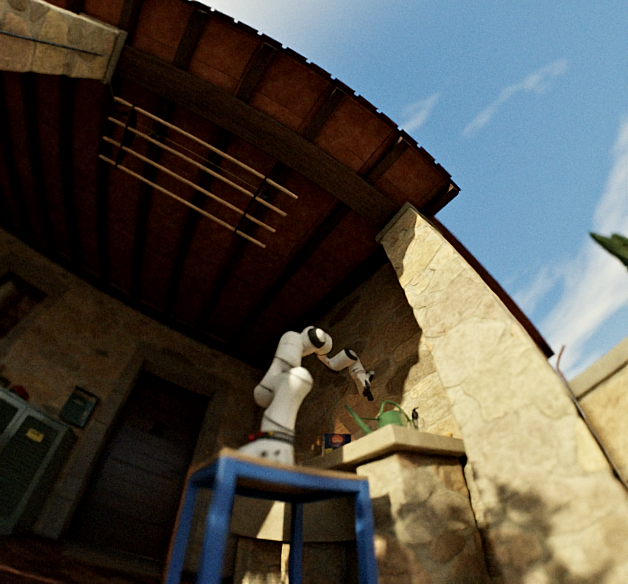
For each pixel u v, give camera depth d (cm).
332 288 271.5
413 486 63.3
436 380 122.7
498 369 66.4
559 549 26.9
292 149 149.8
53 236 251.4
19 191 193.4
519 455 47.6
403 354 153.4
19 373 156.0
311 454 176.0
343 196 169.7
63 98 122.7
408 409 127.8
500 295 477.7
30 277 218.9
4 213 214.2
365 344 195.1
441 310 100.8
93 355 228.7
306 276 262.8
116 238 247.0
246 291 289.2
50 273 242.6
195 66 126.6
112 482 181.0
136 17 94.7
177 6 94.9
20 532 76.1
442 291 105.6
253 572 86.9
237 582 86.2
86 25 66.1
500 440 54.4
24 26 42.3
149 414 263.6
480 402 66.2
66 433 137.3
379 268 234.1
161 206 213.7
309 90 139.4
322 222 215.2
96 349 236.0
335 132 159.5
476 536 57.1
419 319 110.5
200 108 129.7
